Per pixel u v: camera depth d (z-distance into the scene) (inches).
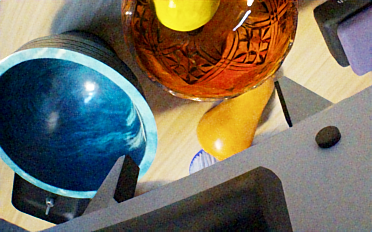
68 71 15.58
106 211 4.08
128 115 15.09
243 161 3.81
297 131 3.81
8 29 14.55
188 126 18.89
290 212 2.90
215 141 16.61
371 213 2.49
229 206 2.55
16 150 12.92
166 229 2.60
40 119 14.73
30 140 13.86
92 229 3.85
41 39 11.96
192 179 3.93
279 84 5.97
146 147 13.35
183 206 2.78
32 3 14.35
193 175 3.99
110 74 11.69
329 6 16.52
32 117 14.36
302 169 3.29
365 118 3.45
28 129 13.97
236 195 2.61
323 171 3.14
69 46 11.48
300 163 3.37
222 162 3.96
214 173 3.85
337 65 19.05
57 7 14.72
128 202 4.07
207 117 17.30
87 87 16.09
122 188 5.64
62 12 14.87
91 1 14.97
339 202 2.74
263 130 20.01
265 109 19.38
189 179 3.96
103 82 15.92
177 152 19.56
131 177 6.09
